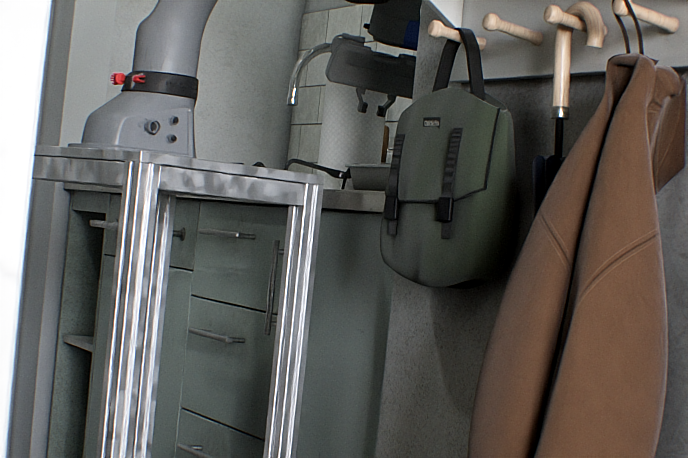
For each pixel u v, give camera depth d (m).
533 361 1.923
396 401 2.557
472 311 2.381
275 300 3.100
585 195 1.942
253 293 3.195
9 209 1.105
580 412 1.856
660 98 1.938
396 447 2.543
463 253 2.256
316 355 2.922
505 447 1.921
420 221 2.345
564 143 2.208
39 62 1.110
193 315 3.465
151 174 2.596
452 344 2.422
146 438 3.113
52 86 4.429
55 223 4.320
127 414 2.596
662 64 1.995
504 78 2.328
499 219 2.240
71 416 4.335
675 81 1.933
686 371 1.929
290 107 4.587
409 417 2.516
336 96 3.336
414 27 3.093
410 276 2.385
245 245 3.251
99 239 4.348
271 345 3.098
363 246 2.800
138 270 2.599
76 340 4.211
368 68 3.133
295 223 2.845
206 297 3.409
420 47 2.594
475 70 2.329
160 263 3.118
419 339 2.511
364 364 2.757
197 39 2.841
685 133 1.968
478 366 2.351
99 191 4.053
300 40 4.581
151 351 3.117
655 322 1.897
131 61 4.389
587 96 2.168
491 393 1.954
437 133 2.340
